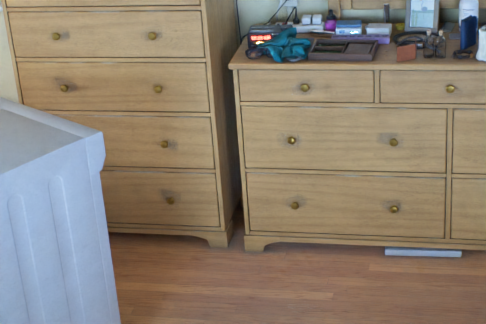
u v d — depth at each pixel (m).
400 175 3.861
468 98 3.669
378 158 3.848
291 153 3.916
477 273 3.869
